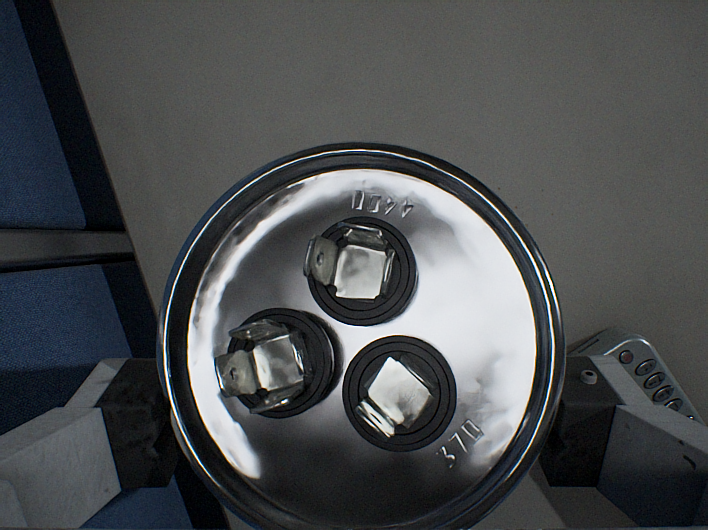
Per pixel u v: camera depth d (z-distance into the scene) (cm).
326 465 8.8
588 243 27.5
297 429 9.0
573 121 27.2
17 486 7.5
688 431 7.8
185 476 32.6
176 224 28.8
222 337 9.4
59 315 25.7
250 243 9.5
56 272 26.6
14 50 28.9
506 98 27.3
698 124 26.8
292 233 9.4
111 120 28.7
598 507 28.3
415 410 8.1
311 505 8.8
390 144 8.7
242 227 9.6
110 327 29.8
